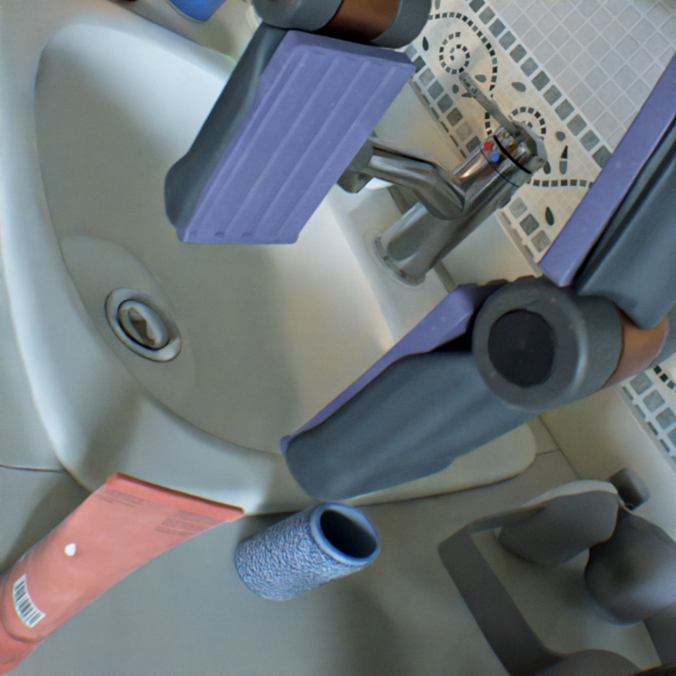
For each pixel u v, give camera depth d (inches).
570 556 14.80
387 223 25.25
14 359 10.79
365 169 19.25
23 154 14.50
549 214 26.45
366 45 4.74
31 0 19.19
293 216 5.21
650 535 15.07
